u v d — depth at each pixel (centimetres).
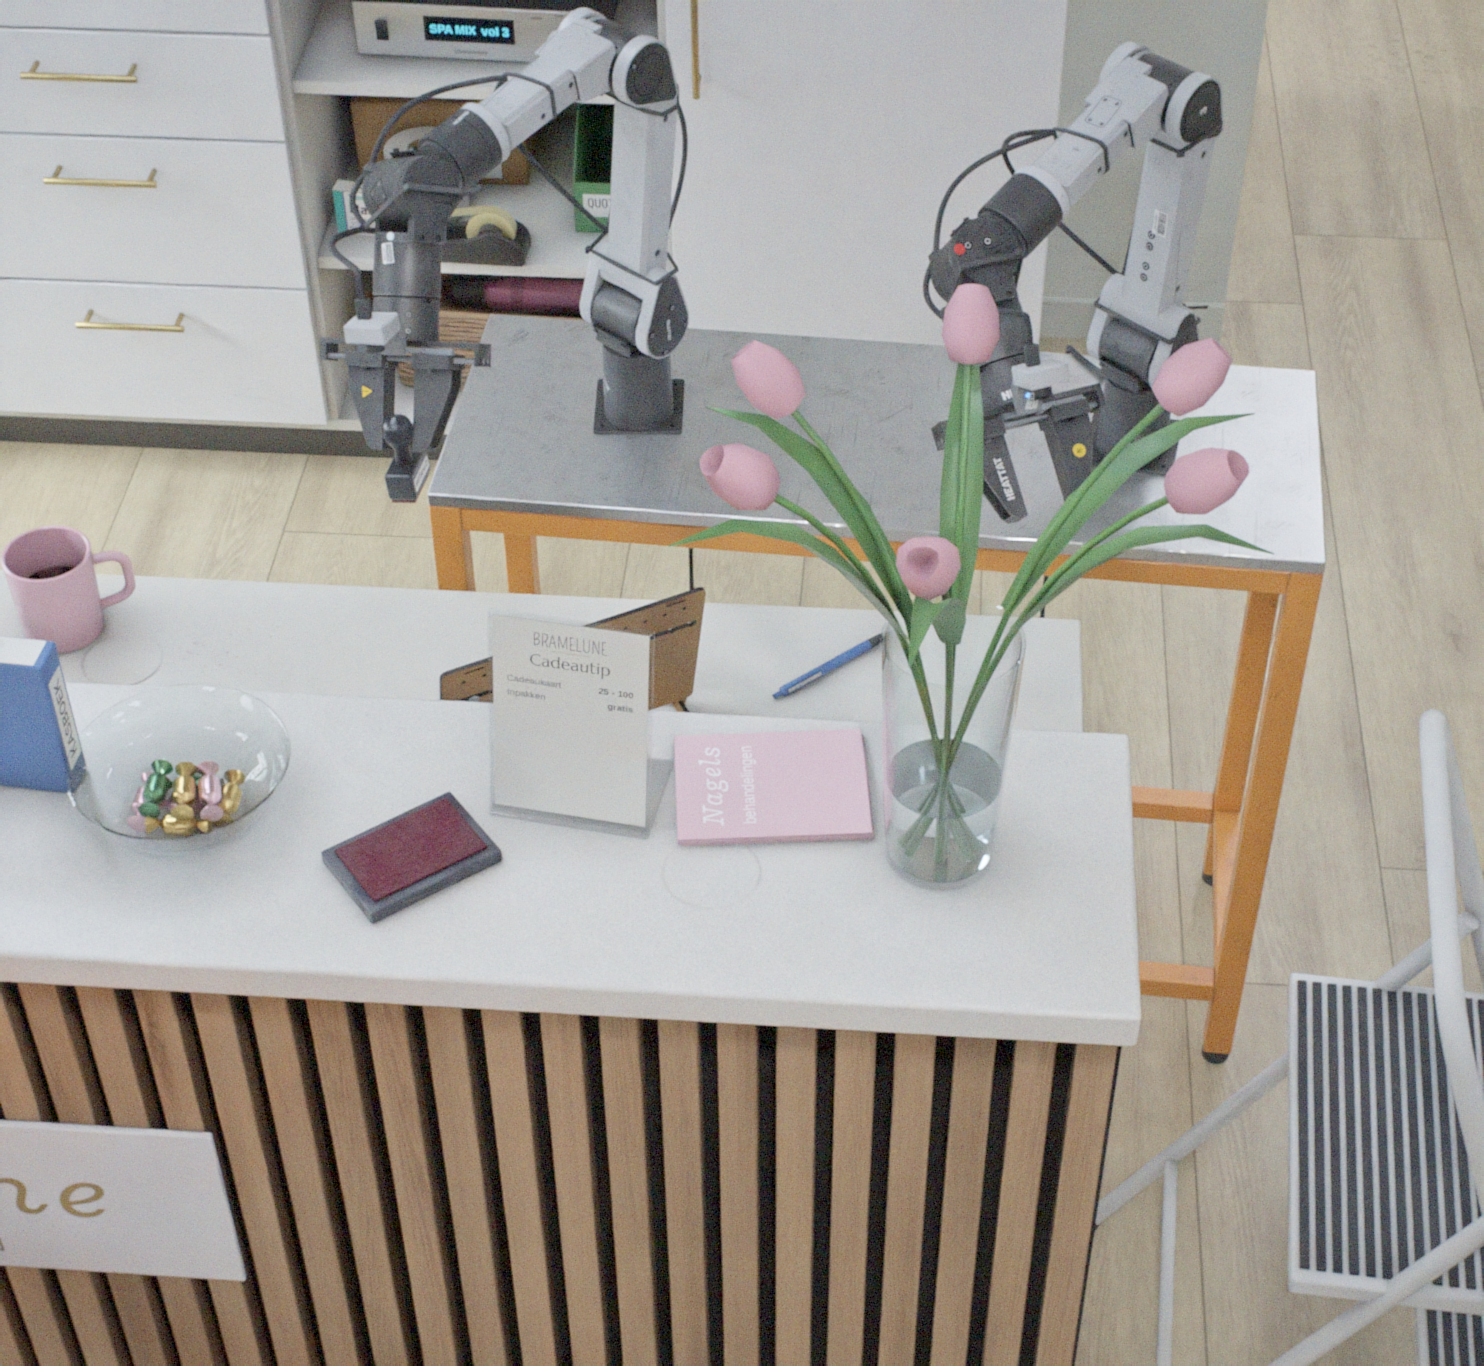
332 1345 203.6
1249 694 293.2
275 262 350.1
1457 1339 242.6
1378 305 405.5
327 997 166.5
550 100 226.0
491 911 168.5
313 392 364.8
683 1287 194.0
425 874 169.1
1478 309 404.4
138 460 379.8
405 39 335.5
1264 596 283.1
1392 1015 241.4
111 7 325.5
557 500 251.4
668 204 244.9
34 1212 193.2
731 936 166.7
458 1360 204.7
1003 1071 177.0
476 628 237.1
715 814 173.6
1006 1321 193.6
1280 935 309.7
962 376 158.4
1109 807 174.8
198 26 326.3
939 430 215.8
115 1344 207.2
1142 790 308.8
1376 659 345.3
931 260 221.8
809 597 355.8
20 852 172.8
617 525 252.2
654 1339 199.3
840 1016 163.6
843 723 181.1
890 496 251.3
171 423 378.4
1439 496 370.5
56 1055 180.8
